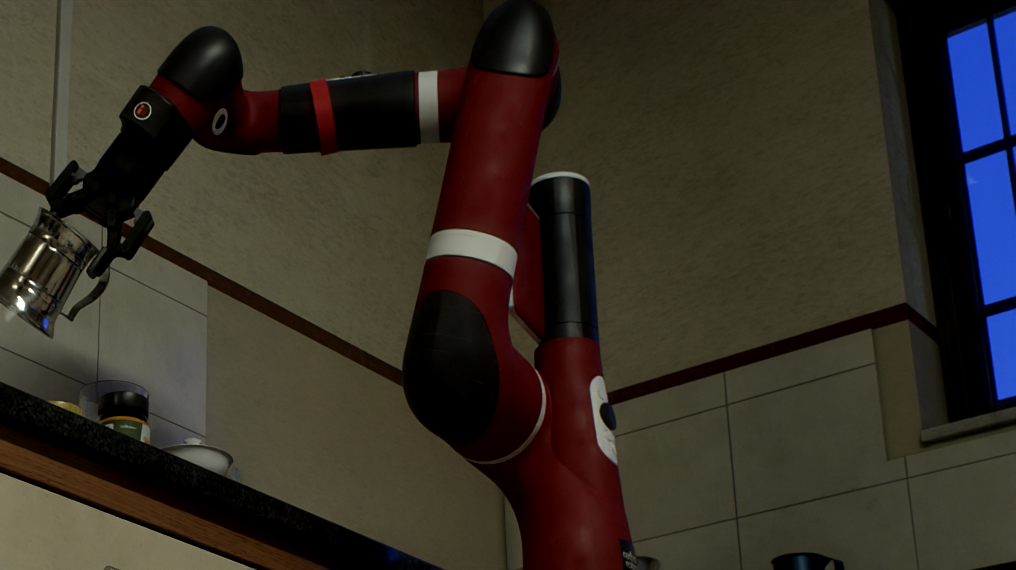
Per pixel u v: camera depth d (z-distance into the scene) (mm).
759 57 3325
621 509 2115
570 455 2134
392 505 3222
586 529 2081
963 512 2834
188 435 2843
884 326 3016
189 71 2244
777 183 3232
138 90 2237
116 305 2785
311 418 3102
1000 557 2775
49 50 2811
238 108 2337
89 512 1892
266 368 3040
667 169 3414
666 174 3413
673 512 3215
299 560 2129
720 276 3272
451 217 2086
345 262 3279
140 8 3001
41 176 2736
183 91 2244
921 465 2902
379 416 3252
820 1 3259
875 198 3085
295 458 3045
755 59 3330
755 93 3312
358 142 2353
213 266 2995
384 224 3400
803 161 3205
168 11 3055
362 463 3183
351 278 3282
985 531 2801
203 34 2264
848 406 3019
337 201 3302
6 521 1802
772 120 3272
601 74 3586
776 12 3322
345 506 3119
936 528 2859
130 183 2240
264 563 2081
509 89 2111
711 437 3196
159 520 1965
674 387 3277
